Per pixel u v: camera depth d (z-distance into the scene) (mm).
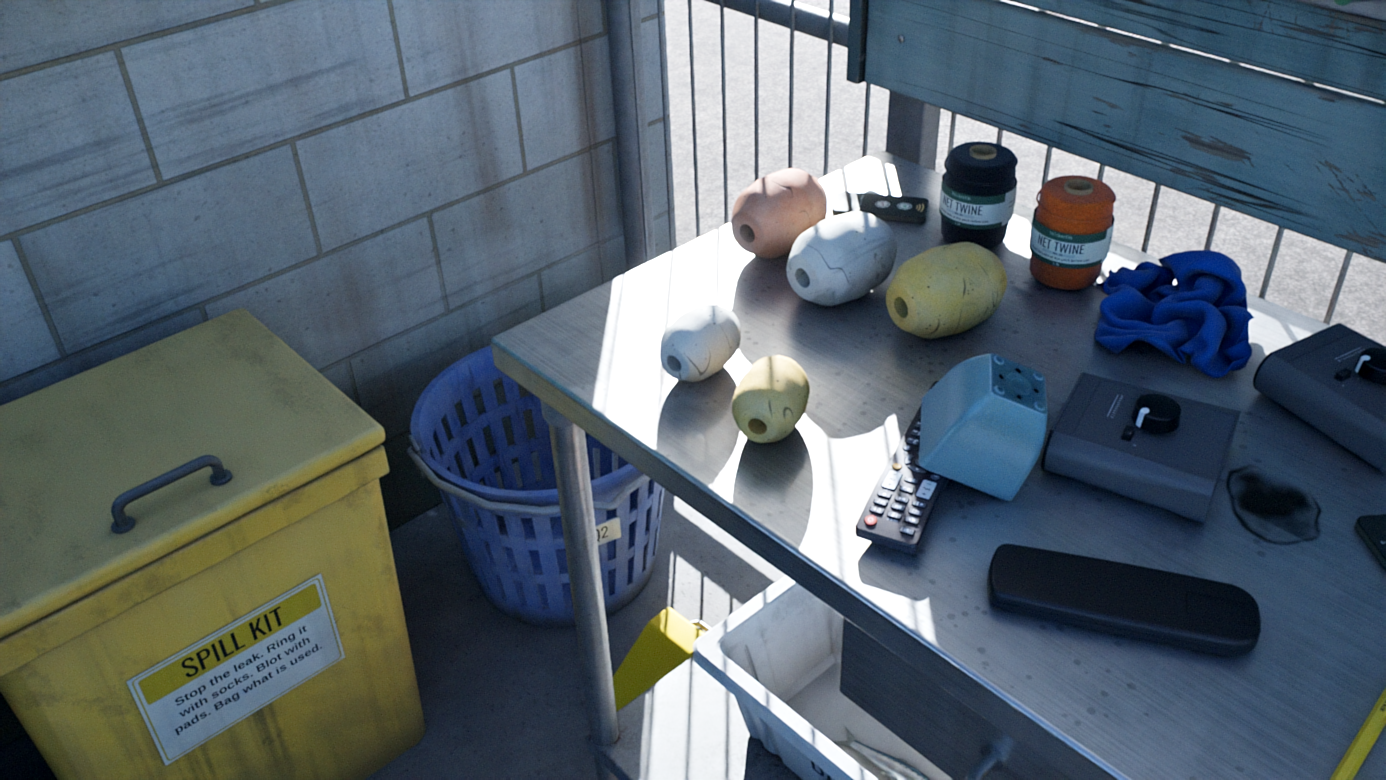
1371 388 1043
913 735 1005
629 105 2149
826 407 1122
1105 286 1227
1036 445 970
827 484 1035
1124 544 963
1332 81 1120
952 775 987
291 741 1691
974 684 865
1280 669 857
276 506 1476
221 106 1717
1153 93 1259
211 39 1668
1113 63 1279
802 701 1640
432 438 2044
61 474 1476
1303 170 1175
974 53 1408
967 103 1447
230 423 1548
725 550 2221
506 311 2255
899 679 985
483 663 2023
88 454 1506
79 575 1334
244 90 1730
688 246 1376
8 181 1567
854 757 1564
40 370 1700
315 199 1883
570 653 2034
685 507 2320
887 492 990
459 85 1974
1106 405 1037
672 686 1678
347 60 1820
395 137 1933
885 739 1585
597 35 2125
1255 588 920
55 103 1565
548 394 1188
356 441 1514
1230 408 1100
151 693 1480
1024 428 964
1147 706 835
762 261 1343
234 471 1469
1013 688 851
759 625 1566
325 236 1923
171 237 1749
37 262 1635
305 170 1850
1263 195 1216
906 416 1107
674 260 1351
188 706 1530
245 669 1568
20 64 1518
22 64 1520
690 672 1697
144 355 1682
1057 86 1343
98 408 1585
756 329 1233
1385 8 1051
